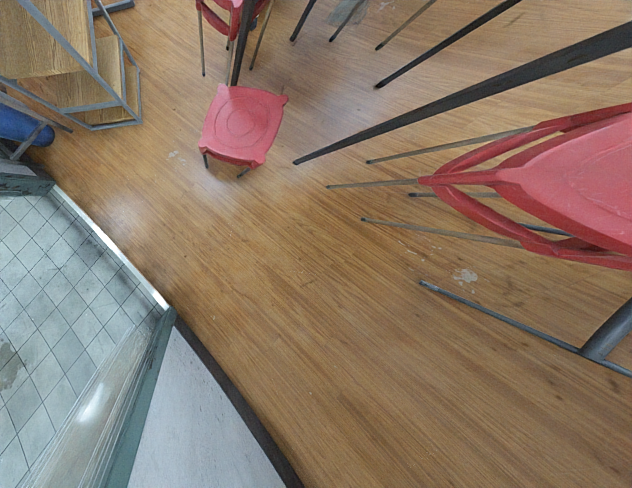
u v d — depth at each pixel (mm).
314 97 944
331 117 921
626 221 414
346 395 837
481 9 863
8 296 1238
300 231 905
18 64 743
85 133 1234
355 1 949
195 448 639
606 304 754
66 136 1263
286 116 964
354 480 828
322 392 852
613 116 444
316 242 888
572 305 761
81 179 1211
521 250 782
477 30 858
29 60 734
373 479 818
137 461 533
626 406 743
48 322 1164
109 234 1133
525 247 504
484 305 785
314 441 852
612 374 747
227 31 677
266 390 892
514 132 543
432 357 799
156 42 1169
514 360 771
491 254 790
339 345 847
